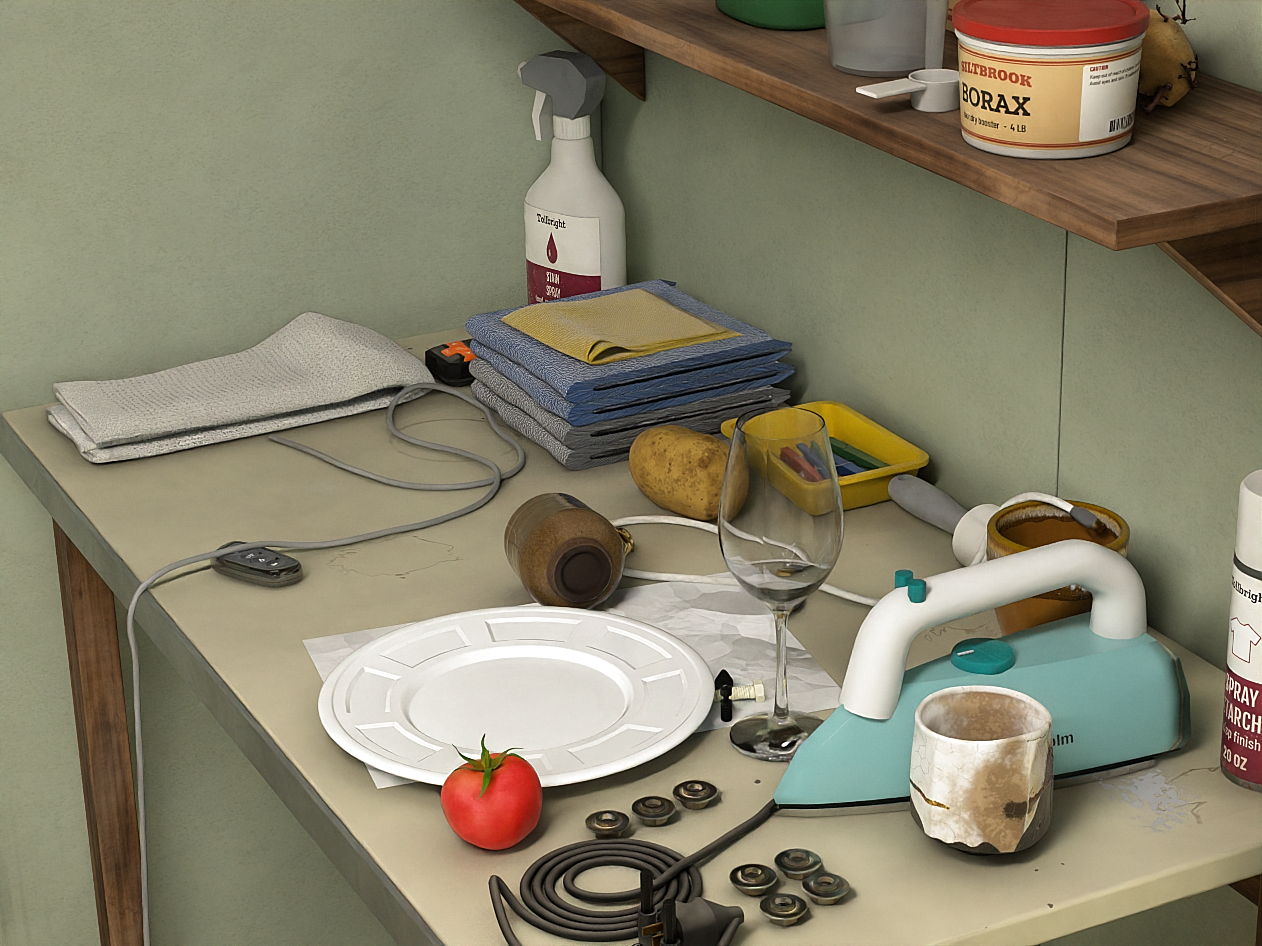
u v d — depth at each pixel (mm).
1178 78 1701
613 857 1666
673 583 2052
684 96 2490
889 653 1694
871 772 1713
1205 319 1855
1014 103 1605
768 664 1920
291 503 2216
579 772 1737
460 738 1811
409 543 2134
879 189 2210
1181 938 2026
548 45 2604
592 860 1664
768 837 1696
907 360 2222
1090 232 1525
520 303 2683
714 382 2302
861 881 1644
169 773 2677
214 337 2546
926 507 2098
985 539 1947
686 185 2521
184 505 2218
